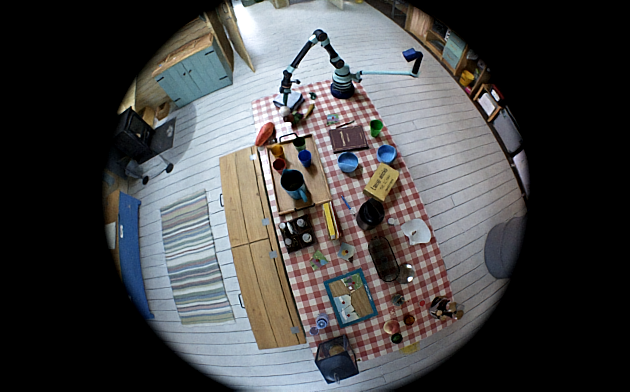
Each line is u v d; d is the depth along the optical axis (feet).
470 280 5.151
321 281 3.441
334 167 4.104
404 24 9.829
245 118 7.858
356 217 3.624
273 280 4.433
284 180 3.641
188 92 7.988
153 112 8.763
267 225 4.858
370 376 4.520
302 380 4.650
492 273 4.984
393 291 3.260
